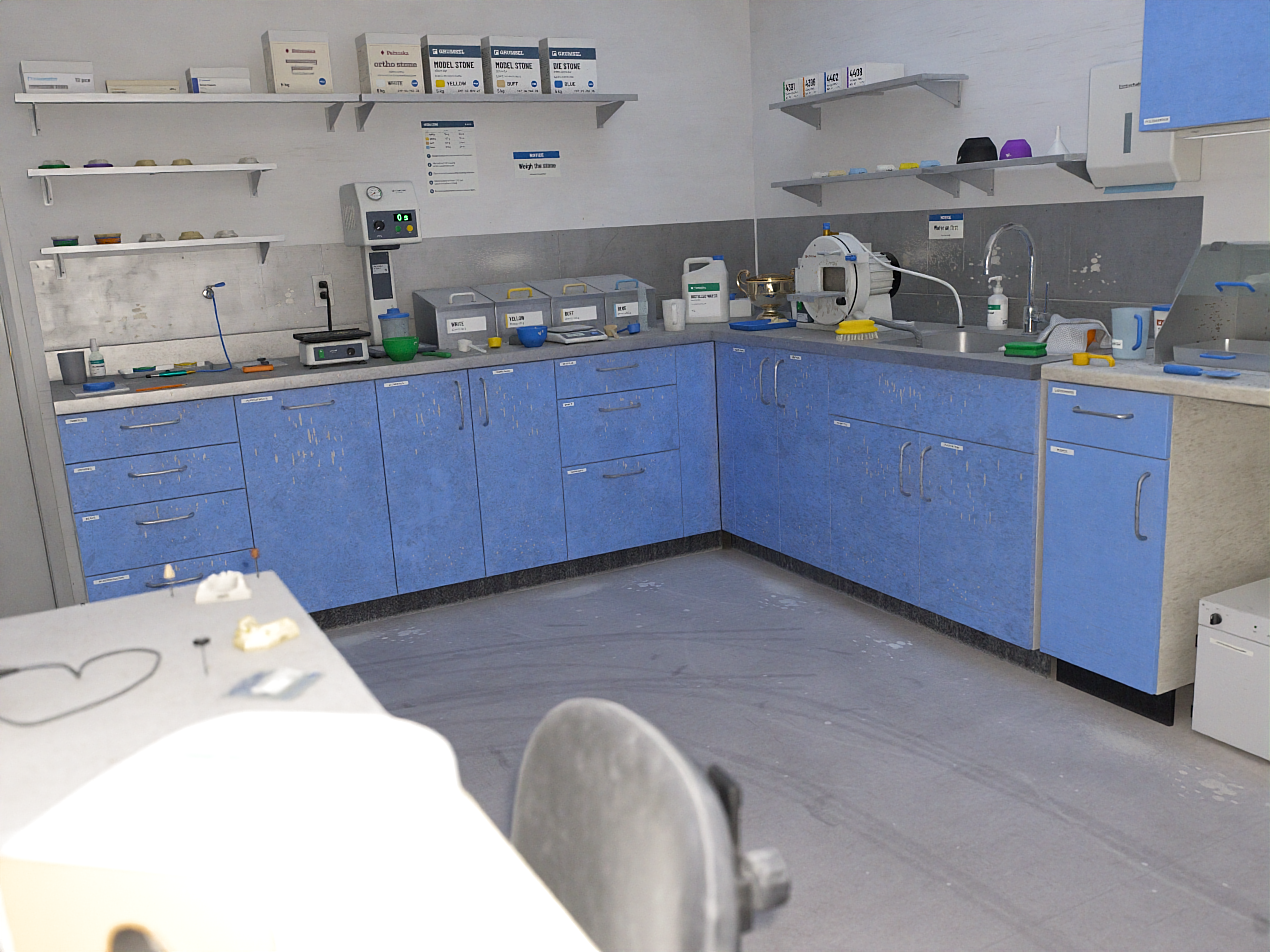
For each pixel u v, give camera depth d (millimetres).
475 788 2732
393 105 4200
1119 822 2426
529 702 3209
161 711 1191
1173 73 2806
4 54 3604
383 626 3900
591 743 1035
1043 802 2524
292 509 3671
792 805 2571
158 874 633
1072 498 2916
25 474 3850
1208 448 2719
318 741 773
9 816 986
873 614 3751
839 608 3825
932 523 3379
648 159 4729
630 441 4216
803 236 4729
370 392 3722
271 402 3579
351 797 698
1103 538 2848
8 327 3738
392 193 3893
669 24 4663
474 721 3105
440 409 3846
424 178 4303
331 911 634
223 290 4034
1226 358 2614
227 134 3952
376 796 707
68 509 3931
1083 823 2430
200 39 3859
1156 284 3283
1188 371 2601
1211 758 2677
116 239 3745
